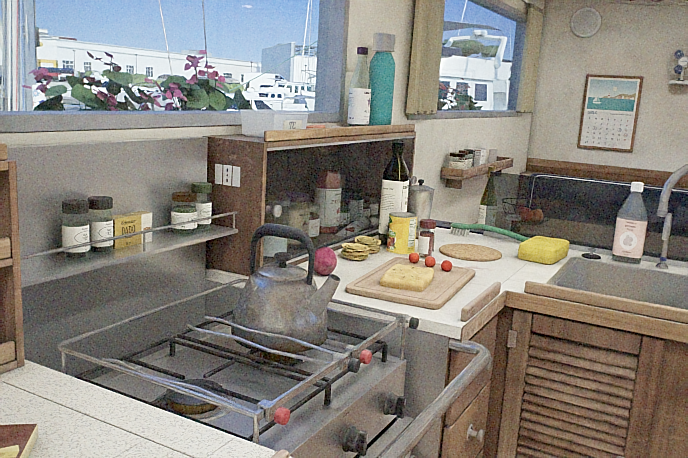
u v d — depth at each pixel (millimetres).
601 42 3910
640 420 1414
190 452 775
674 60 3744
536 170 4201
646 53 3806
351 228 1928
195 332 1530
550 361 1496
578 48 3975
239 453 779
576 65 3995
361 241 1768
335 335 1375
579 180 3876
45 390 905
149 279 1373
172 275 1433
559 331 1468
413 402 1318
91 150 1196
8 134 1082
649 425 1407
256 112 1523
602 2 3875
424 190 1941
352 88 1949
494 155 3276
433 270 1516
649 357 1387
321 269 1510
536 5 3864
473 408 1431
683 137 3780
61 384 925
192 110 1670
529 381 1521
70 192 1169
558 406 1497
